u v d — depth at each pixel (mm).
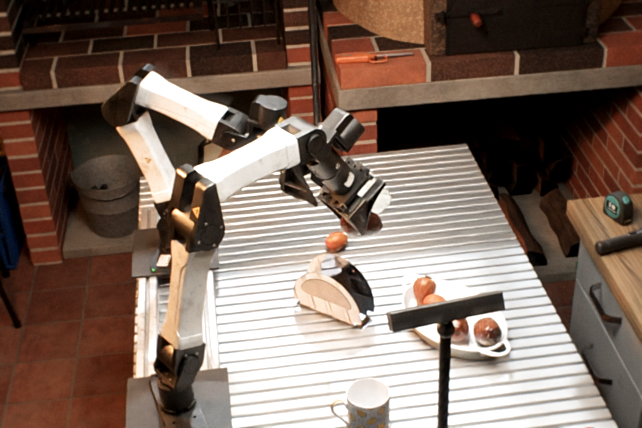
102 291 3735
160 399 1875
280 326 2175
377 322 2168
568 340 2094
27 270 3868
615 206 2360
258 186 2665
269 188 2654
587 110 3824
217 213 1707
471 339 2102
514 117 4137
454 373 2023
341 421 1922
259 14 3807
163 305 2248
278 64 3529
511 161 4085
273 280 2311
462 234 2438
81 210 4143
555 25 3102
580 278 2557
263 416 1941
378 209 2543
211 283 2241
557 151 3976
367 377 2027
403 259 2366
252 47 3556
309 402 1969
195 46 3574
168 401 1858
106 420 3163
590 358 2538
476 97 3170
